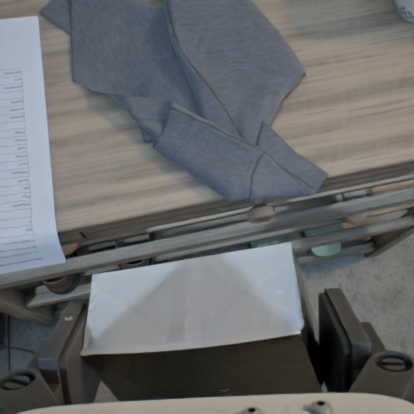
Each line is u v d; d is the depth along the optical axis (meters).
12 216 0.536
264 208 0.602
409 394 0.139
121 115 0.571
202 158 0.541
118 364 0.174
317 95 0.585
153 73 0.572
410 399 0.140
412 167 0.658
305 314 0.175
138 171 0.555
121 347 0.170
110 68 0.582
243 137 0.556
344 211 0.830
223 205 0.636
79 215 0.541
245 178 0.537
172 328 0.169
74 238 0.635
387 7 0.618
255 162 0.538
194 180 0.555
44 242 0.541
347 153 0.569
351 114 0.581
